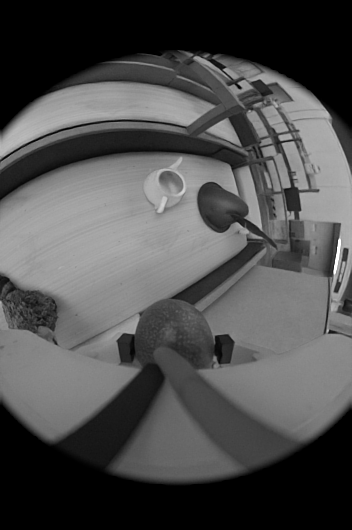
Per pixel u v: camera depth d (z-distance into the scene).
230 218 0.474
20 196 0.144
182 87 0.156
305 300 0.341
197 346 0.063
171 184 0.384
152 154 0.333
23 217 0.169
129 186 0.324
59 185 0.211
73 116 0.086
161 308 0.076
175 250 0.454
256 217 0.652
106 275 0.338
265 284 0.520
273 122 1.335
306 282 0.415
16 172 0.086
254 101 0.196
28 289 0.205
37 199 0.183
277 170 0.409
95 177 0.263
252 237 0.735
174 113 0.215
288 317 0.321
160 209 0.321
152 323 0.069
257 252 0.638
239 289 0.553
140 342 0.066
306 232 4.897
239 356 0.065
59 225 0.241
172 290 0.476
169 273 0.456
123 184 0.313
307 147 1.197
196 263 0.519
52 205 0.216
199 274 0.539
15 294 0.148
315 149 1.050
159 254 0.422
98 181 0.271
